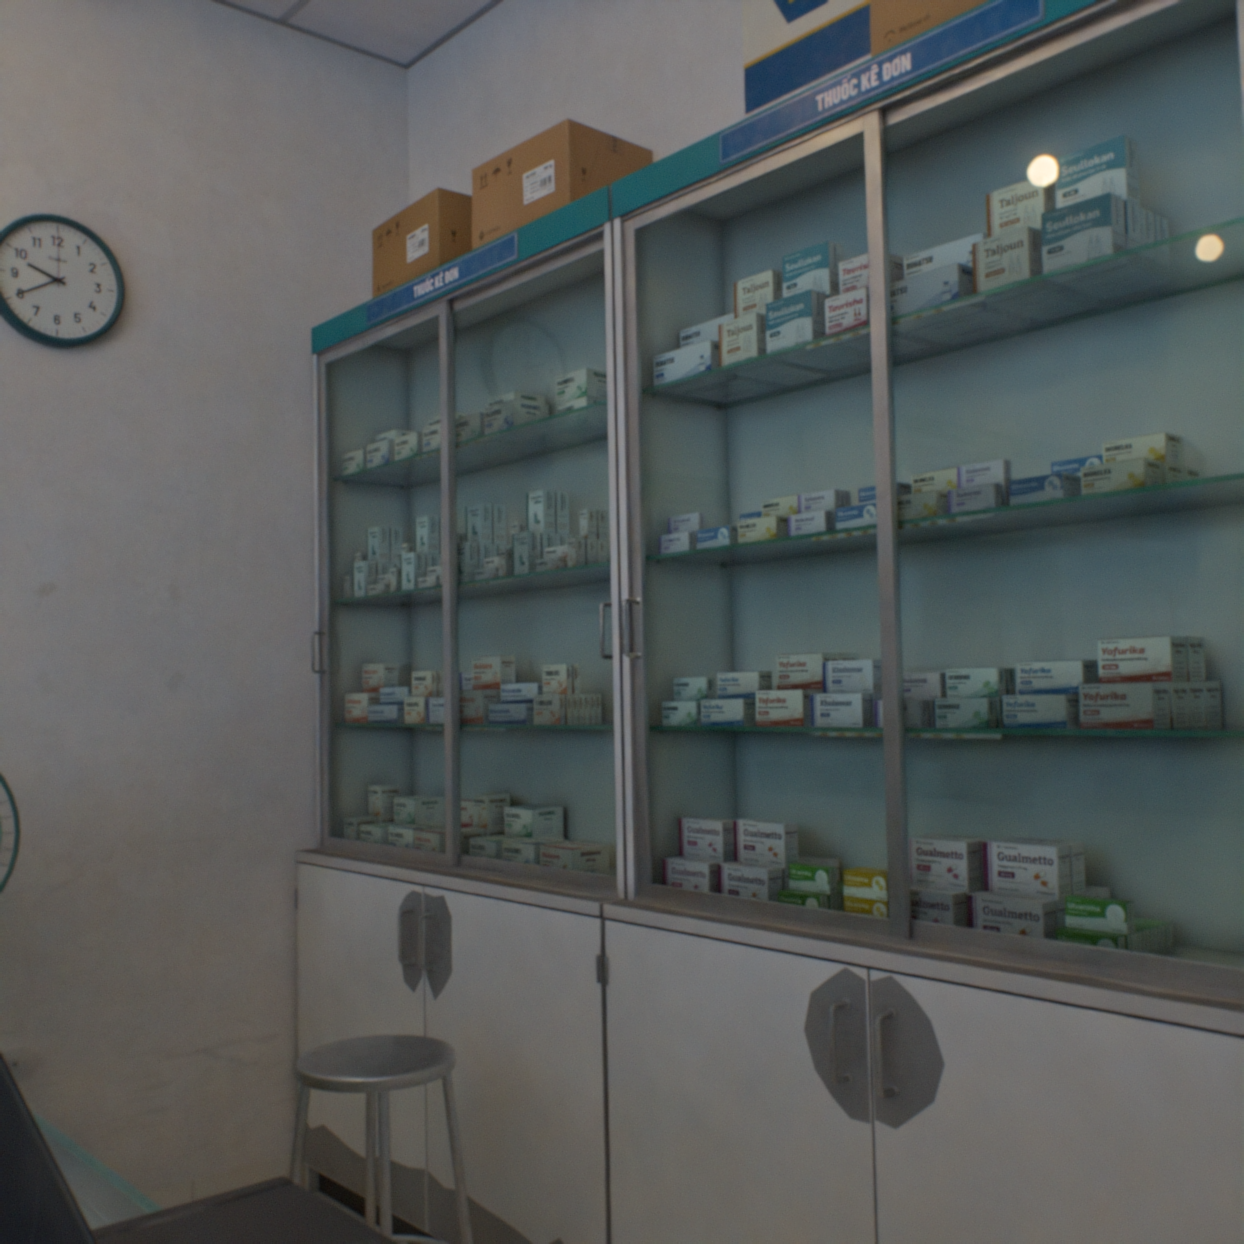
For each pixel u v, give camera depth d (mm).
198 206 3185
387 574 3210
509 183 2730
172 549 3094
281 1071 3202
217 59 3239
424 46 3490
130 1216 772
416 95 3574
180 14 3182
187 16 3193
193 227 3173
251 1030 3157
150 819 3023
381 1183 2125
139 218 3085
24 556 2871
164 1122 3005
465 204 2977
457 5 3287
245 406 3237
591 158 2633
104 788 2958
